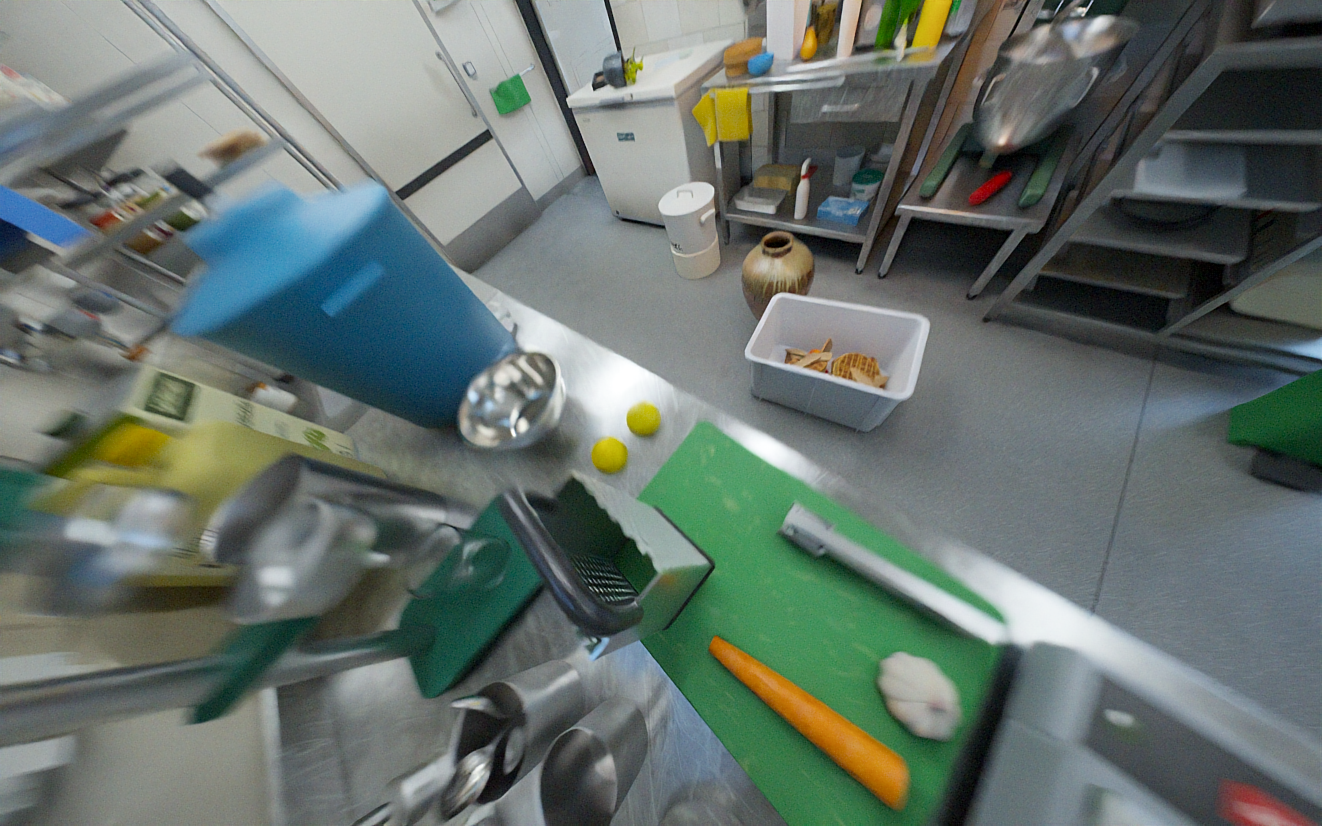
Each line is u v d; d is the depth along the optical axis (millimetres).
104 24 1371
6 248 489
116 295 722
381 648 327
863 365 1247
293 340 377
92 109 621
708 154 1917
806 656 289
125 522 159
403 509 438
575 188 3351
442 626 390
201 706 218
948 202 1221
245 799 305
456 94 2311
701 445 429
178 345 811
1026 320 1286
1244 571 783
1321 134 657
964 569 298
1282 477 821
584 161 3297
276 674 252
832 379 1053
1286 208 749
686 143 1747
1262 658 708
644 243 2397
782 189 1779
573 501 252
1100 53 819
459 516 495
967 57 1272
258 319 345
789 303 1321
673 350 1748
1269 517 817
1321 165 768
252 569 238
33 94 866
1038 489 994
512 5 2369
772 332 1438
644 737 291
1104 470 970
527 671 306
